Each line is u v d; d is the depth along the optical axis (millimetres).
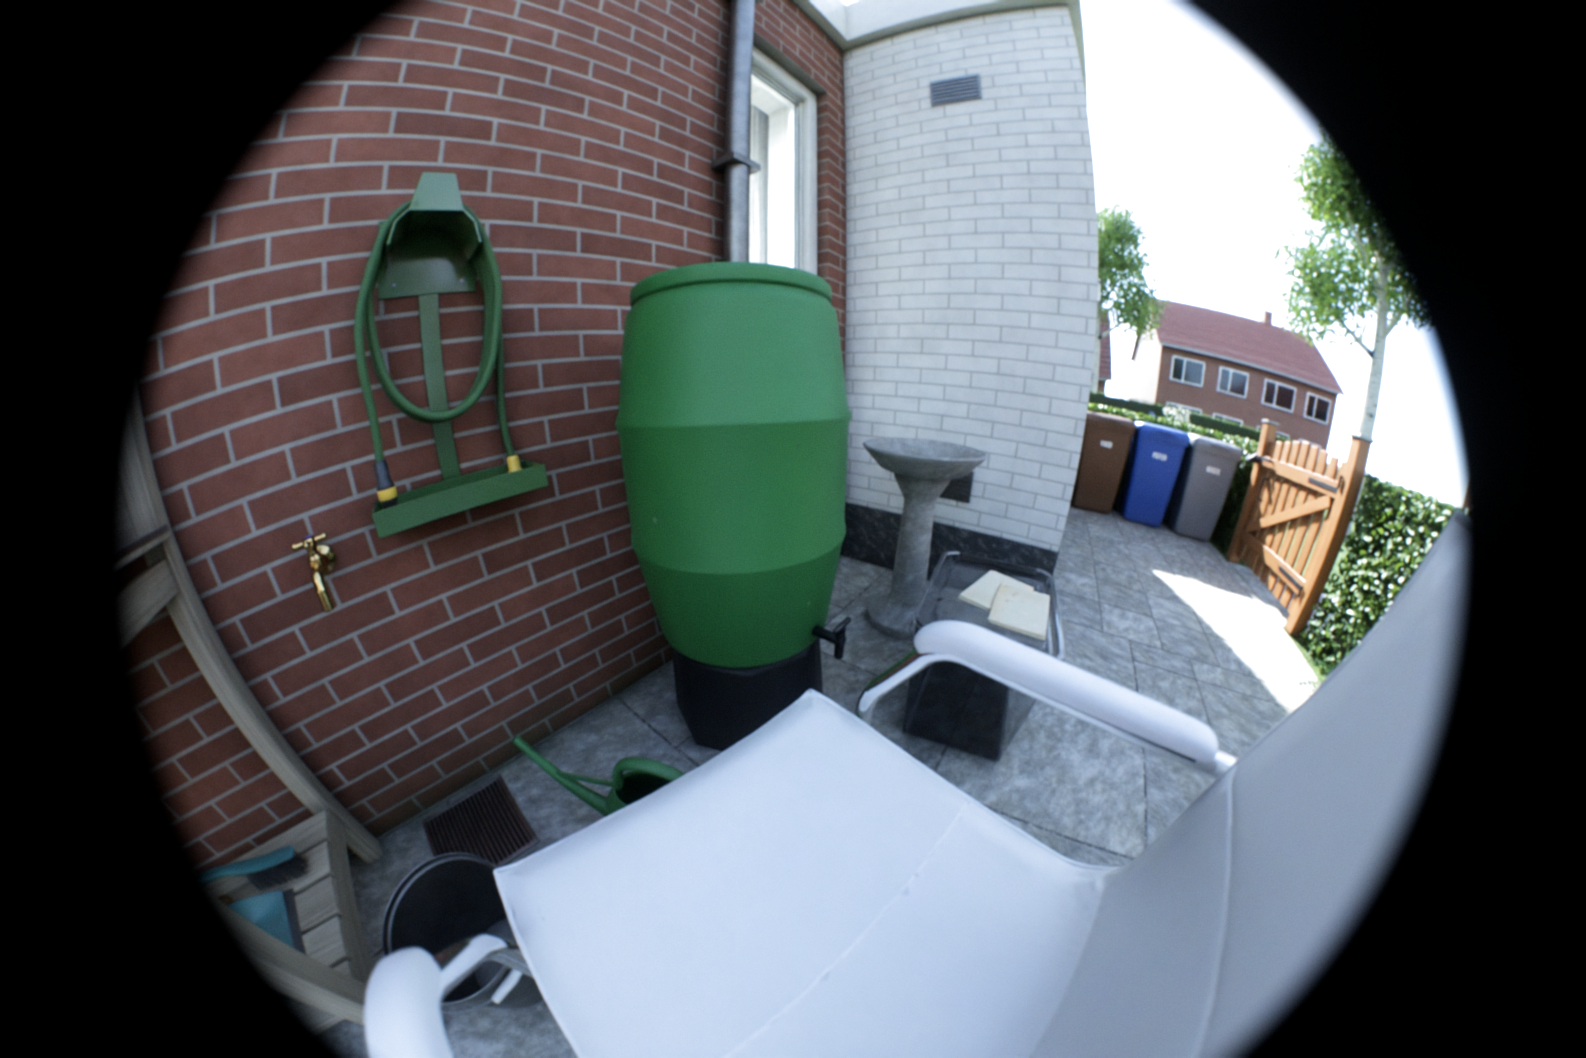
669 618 799
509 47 304
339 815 412
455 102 311
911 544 1352
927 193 1184
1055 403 1244
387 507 468
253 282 193
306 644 413
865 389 1705
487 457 684
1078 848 618
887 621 1438
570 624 952
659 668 1261
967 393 1441
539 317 678
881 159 1208
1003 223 1080
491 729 794
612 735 981
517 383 691
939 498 1675
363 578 509
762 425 589
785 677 903
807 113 1092
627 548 1054
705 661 818
